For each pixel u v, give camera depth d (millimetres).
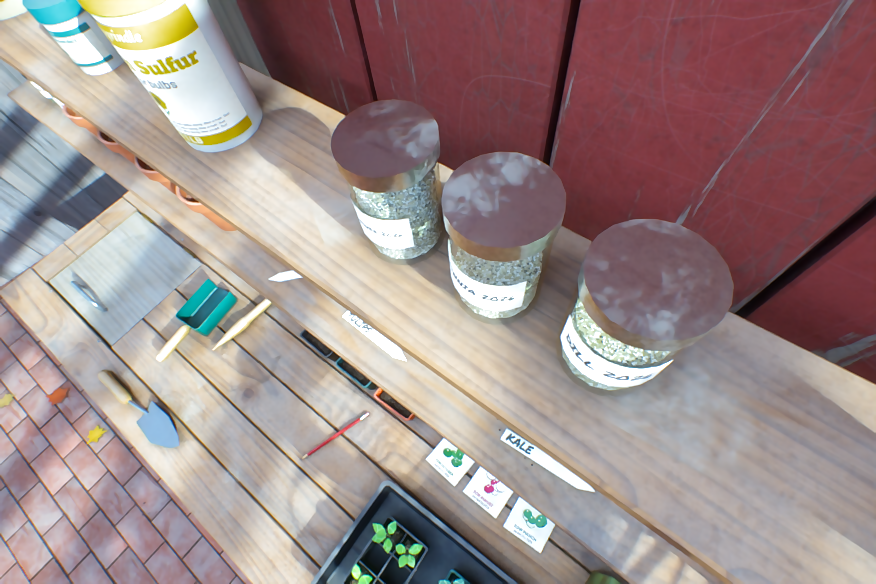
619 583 715
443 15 372
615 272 225
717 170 320
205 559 1692
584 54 318
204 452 1014
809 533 253
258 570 893
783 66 251
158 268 1275
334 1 443
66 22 481
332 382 1061
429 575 856
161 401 1088
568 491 562
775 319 388
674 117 311
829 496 260
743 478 268
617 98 328
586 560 845
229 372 1100
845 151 263
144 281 1259
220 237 811
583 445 286
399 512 912
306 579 877
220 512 951
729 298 213
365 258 370
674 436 283
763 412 284
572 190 429
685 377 299
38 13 468
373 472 957
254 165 434
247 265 775
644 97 314
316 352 1104
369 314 345
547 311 332
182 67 371
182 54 364
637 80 308
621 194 394
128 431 1056
